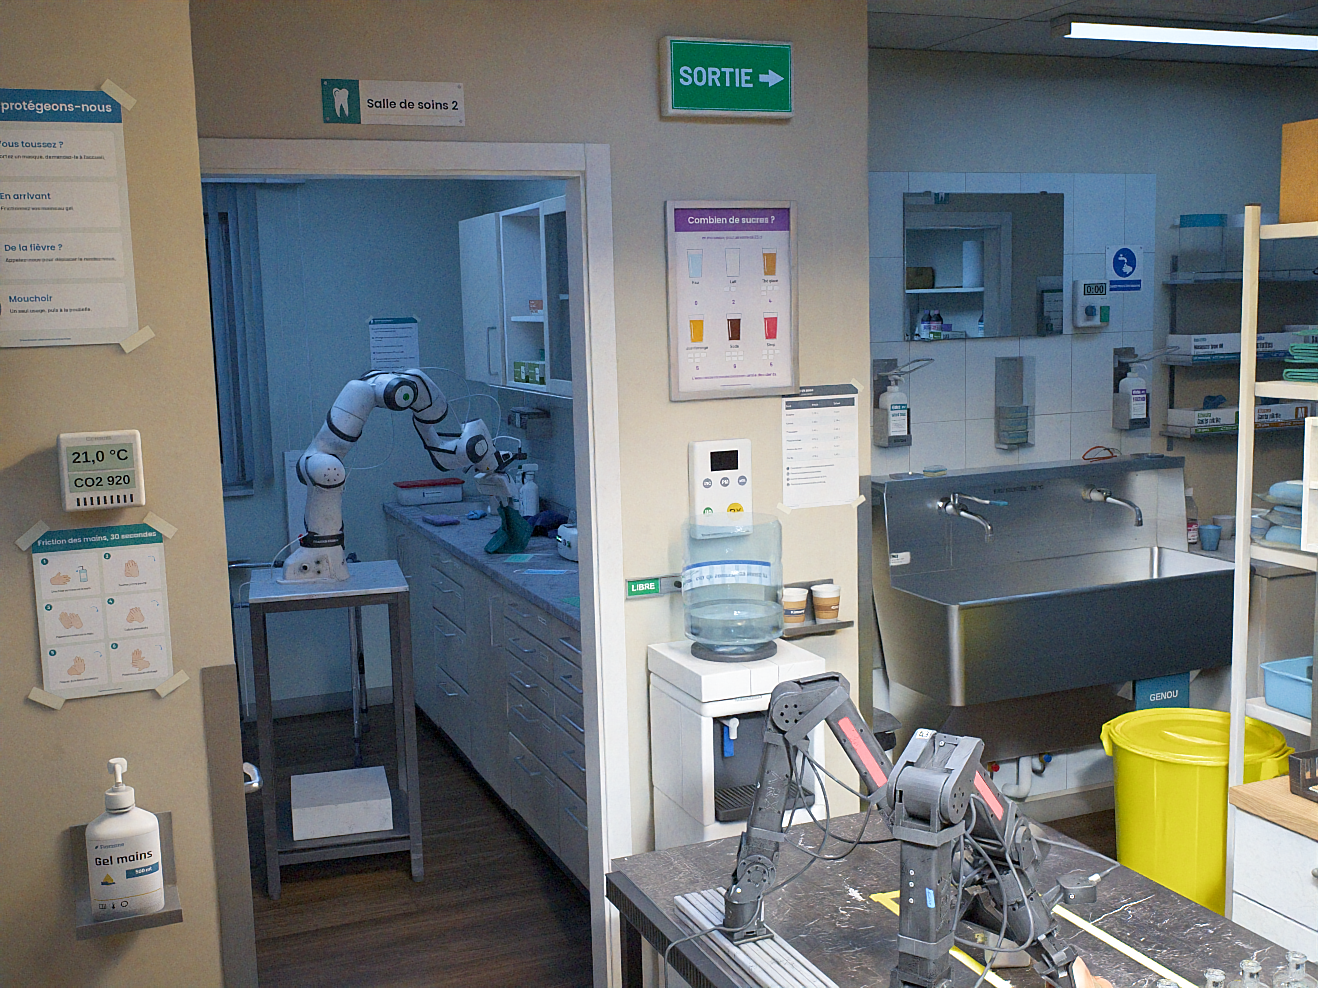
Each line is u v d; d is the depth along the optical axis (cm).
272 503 603.4
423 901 421.2
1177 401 470.9
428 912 413.5
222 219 598.8
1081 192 446.0
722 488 333.3
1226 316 474.5
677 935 231.5
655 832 335.7
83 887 177.7
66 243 168.7
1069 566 452.3
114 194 170.1
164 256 173.2
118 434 171.2
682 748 316.0
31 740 173.8
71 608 173.6
